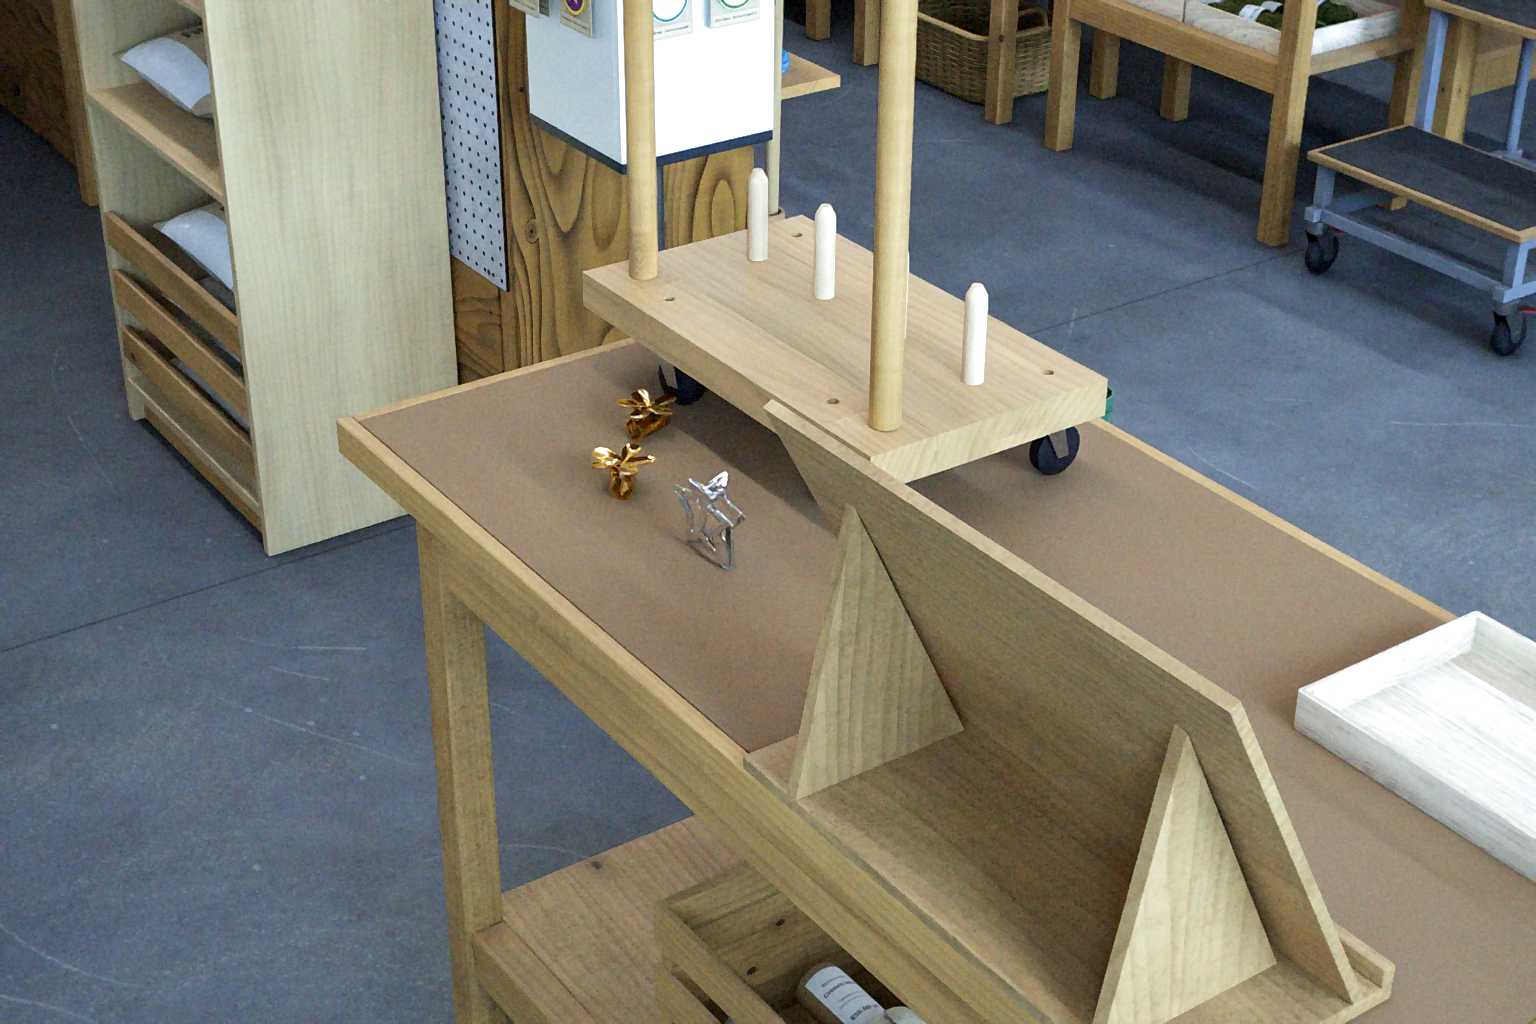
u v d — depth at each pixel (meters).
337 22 3.181
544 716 3.111
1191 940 1.405
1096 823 1.604
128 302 3.706
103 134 3.629
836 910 1.742
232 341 3.342
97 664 3.216
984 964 1.477
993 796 1.631
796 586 1.903
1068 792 1.629
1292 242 4.580
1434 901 1.551
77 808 2.924
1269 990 1.454
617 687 1.816
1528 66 4.552
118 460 3.744
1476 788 1.657
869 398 1.919
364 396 3.458
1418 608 1.880
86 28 3.544
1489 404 3.955
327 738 3.063
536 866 2.828
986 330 2.099
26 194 4.759
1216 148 5.043
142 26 3.594
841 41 5.685
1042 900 1.530
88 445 3.789
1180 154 5.009
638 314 2.141
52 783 2.971
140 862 2.829
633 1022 2.291
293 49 3.160
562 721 3.101
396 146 3.315
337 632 3.293
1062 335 4.189
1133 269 4.456
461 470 2.076
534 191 3.251
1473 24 4.634
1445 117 4.717
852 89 5.371
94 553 3.483
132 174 3.685
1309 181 4.873
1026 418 1.972
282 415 3.388
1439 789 1.618
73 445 3.788
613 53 2.805
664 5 2.779
